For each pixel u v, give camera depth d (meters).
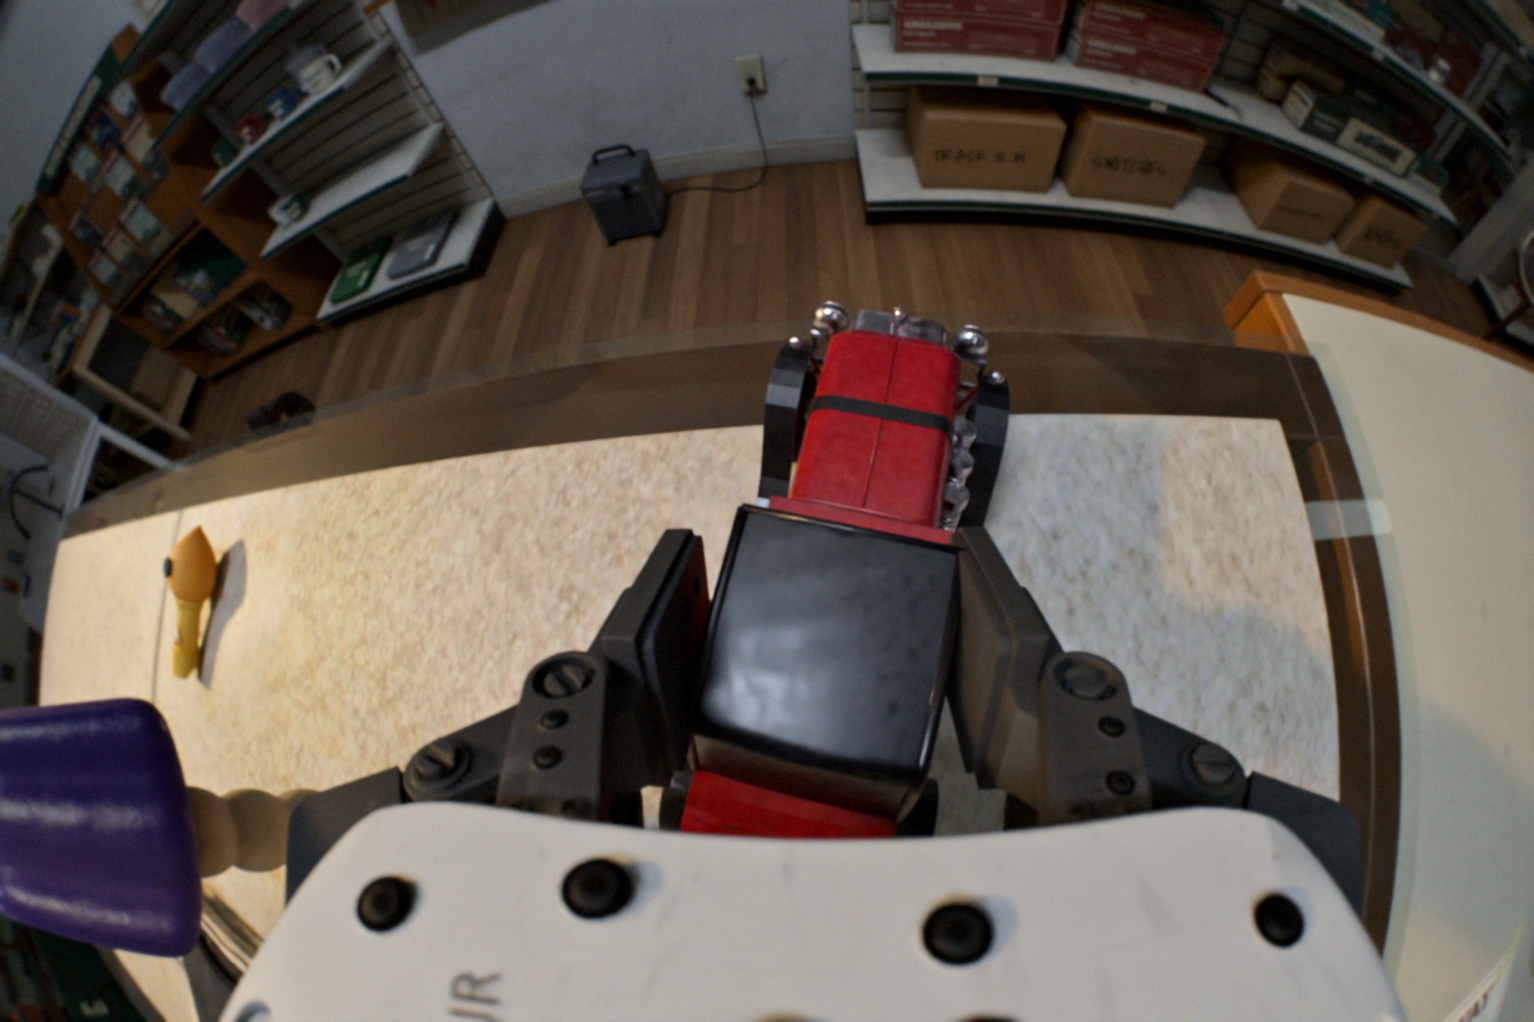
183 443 1.692
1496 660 0.139
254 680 0.184
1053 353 0.205
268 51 0.683
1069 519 0.170
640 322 1.410
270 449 0.247
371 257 1.532
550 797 0.050
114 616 0.219
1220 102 0.904
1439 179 0.720
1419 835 0.127
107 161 0.517
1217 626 0.152
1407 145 0.688
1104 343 0.205
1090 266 1.335
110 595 0.228
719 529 0.181
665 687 0.081
